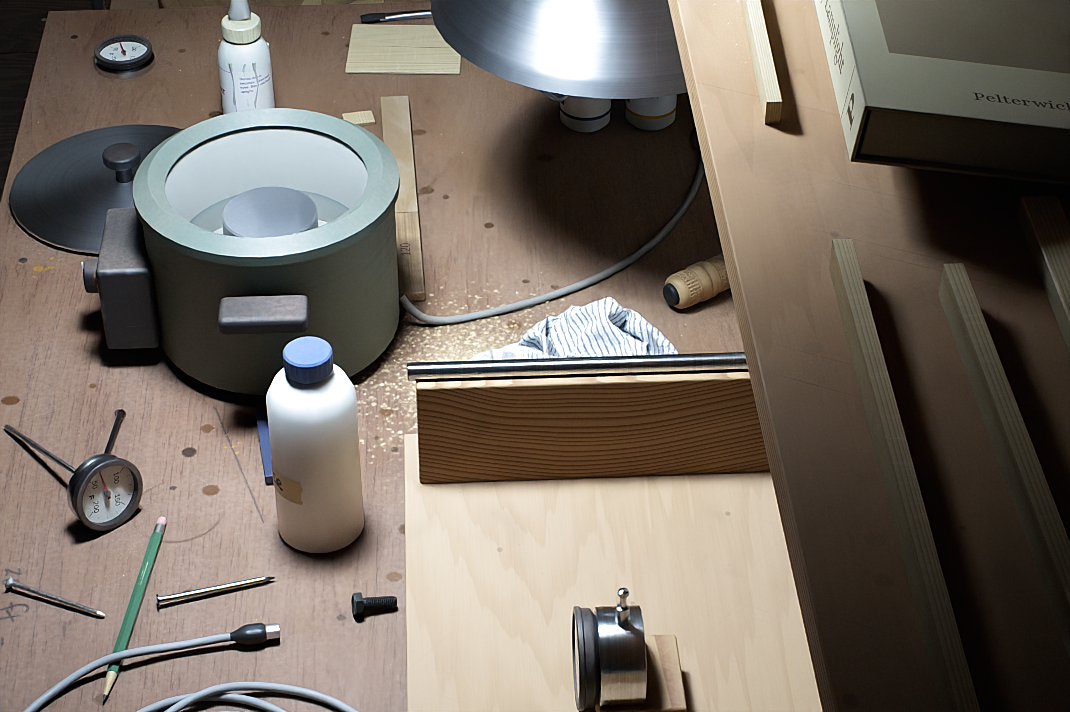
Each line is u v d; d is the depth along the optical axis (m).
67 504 1.387
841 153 0.937
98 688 1.259
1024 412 0.796
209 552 1.352
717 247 1.619
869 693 0.684
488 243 1.622
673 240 1.626
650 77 1.386
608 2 1.382
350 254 1.413
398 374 1.492
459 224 1.642
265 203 1.475
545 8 1.392
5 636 1.293
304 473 1.305
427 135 1.743
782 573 1.313
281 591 1.324
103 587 1.326
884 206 0.904
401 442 1.437
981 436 0.785
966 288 0.831
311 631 1.297
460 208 1.659
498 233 1.633
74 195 1.650
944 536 0.742
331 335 1.441
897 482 0.742
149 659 1.278
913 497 0.736
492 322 1.544
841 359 0.821
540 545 1.332
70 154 1.700
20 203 1.649
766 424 0.802
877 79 0.889
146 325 1.473
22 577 1.333
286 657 1.280
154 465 1.418
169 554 1.350
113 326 1.472
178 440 1.438
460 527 1.345
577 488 1.375
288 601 1.317
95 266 1.491
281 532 1.355
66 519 1.376
